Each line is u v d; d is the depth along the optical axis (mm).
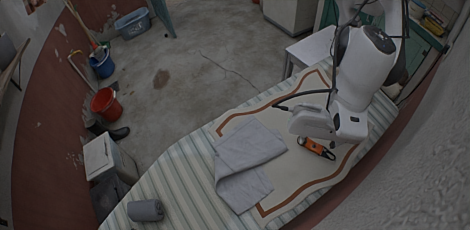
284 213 426
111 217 428
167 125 1594
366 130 314
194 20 2471
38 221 403
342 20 720
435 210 63
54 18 1150
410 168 157
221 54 2018
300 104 395
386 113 550
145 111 1690
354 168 680
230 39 2154
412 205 94
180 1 2911
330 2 1518
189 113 1644
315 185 454
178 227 421
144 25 2380
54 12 1157
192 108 1669
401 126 458
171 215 438
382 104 570
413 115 396
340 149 502
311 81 637
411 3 868
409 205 98
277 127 554
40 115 727
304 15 1896
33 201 433
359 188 306
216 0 2783
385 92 601
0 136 359
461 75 160
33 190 465
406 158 198
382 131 517
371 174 322
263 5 2185
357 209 206
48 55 970
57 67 1089
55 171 692
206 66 1935
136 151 1478
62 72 1160
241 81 1794
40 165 588
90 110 1506
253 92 1717
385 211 129
